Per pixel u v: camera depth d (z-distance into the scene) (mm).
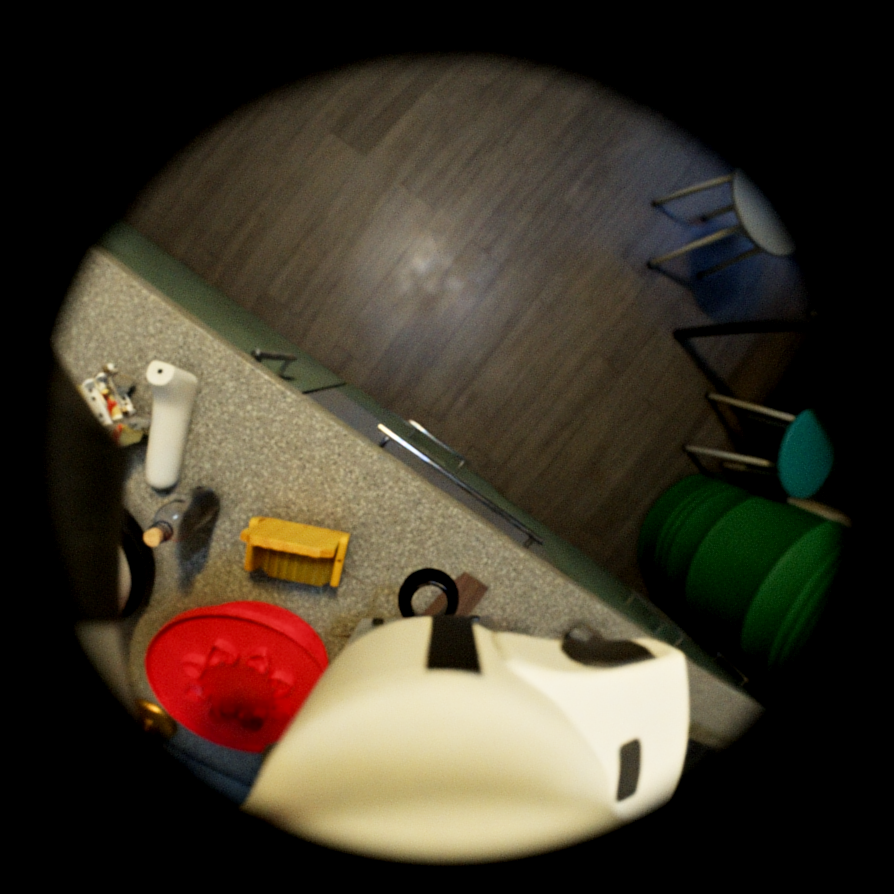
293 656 448
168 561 403
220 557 410
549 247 1228
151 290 348
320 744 63
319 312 1191
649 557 1487
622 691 96
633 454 1447
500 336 1280
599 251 1250
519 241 1212
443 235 1181
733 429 1483
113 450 54
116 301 333
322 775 53
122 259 532
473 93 1075
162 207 1040
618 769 91
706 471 1512
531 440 1382
